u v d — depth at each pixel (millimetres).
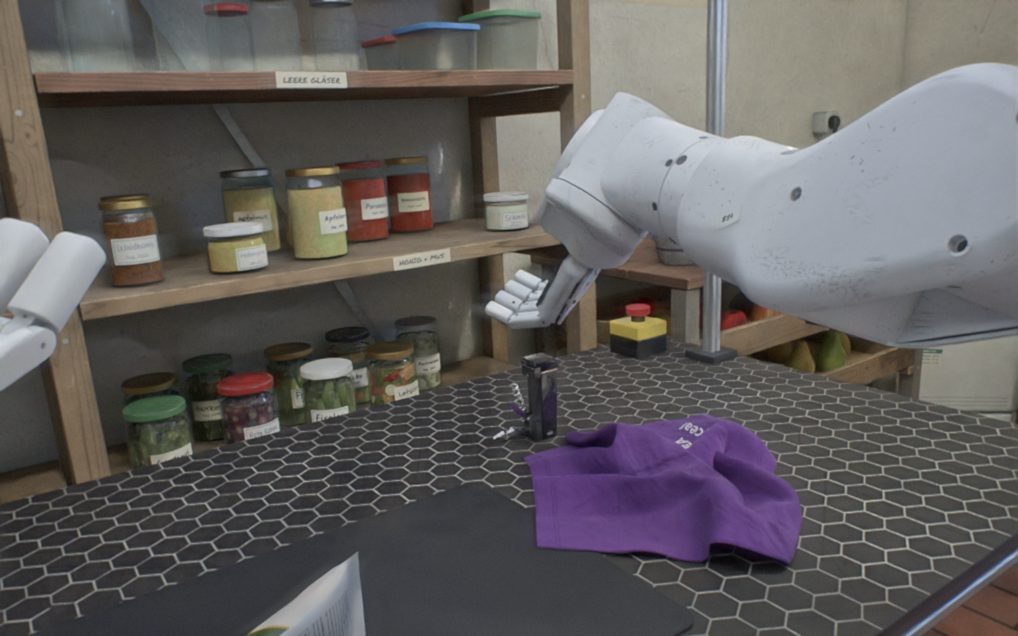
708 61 1136
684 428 939
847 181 343
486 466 891
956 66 2440
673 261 1539
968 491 769
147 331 1373
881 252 322
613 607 611
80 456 1008
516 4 1687
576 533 722
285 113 1444
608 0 1827
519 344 1858
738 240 407
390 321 1647
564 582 649
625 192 525
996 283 314
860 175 338
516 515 766
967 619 1654
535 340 1851
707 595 626
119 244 1040
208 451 981
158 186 1341
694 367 1204
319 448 971
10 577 712
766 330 1589
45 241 241
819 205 353
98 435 1016
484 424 1019
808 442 905
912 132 321
